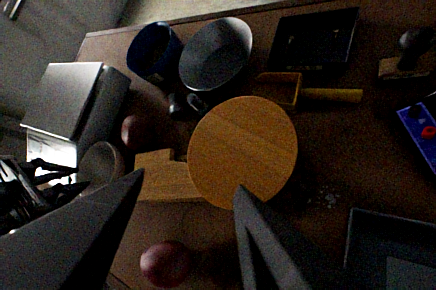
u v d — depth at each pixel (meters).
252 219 0.084
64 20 2.276
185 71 0.472
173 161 0.383
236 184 0.184
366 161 0.306
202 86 0.468
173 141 0.480
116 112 0.569
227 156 0.195
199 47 0.487
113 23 2.687
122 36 0.708
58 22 2.237
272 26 0.446
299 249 0.066
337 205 0.307
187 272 0.346
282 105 0.354
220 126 0.208
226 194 0.185
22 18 2.019
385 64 0.315
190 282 0.372
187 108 0.488
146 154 0.418
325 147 0.336
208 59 0.498
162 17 2.340
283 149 0.174
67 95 0.555
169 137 0.488
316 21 0.397
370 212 0.263
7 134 1.557
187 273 0.348
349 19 0.372
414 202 0.271
